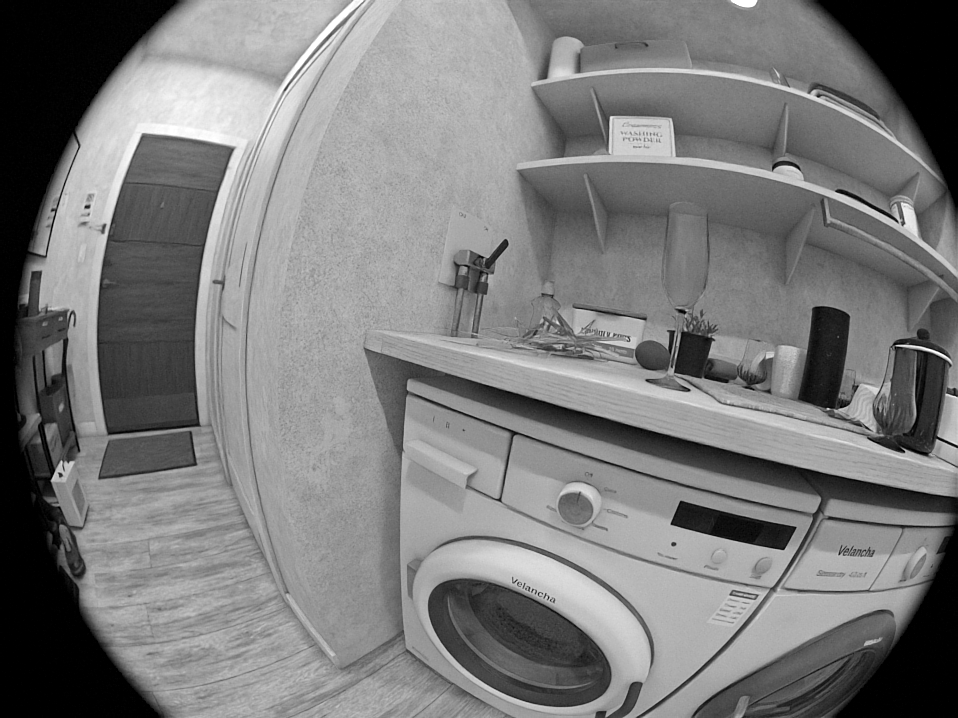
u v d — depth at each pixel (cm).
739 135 52.7
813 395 34.4
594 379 26.8
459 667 39.6
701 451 30.2
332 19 68.1
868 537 9.9
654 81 47.8
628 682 22.2
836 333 30.2
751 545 20.3
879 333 34.8
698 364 54.3
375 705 36.4
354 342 43.8
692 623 22.9
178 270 109.7
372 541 53.3
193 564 50.5
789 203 38.8
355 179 36.0
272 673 32.1
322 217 33.8
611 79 52.9
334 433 43.3
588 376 28.3
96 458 45.6
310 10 53.3
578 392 27.0
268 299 36.9
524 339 49.4
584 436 32.0
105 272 55.6
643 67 47.1
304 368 37.1
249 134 116.6
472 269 60.1
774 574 17.8
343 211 36.2
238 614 44.8
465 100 47.5
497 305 75.6
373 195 39.5
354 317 42.8
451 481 38.7
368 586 53.2
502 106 57.4
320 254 35.3
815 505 16.4
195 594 40.1
